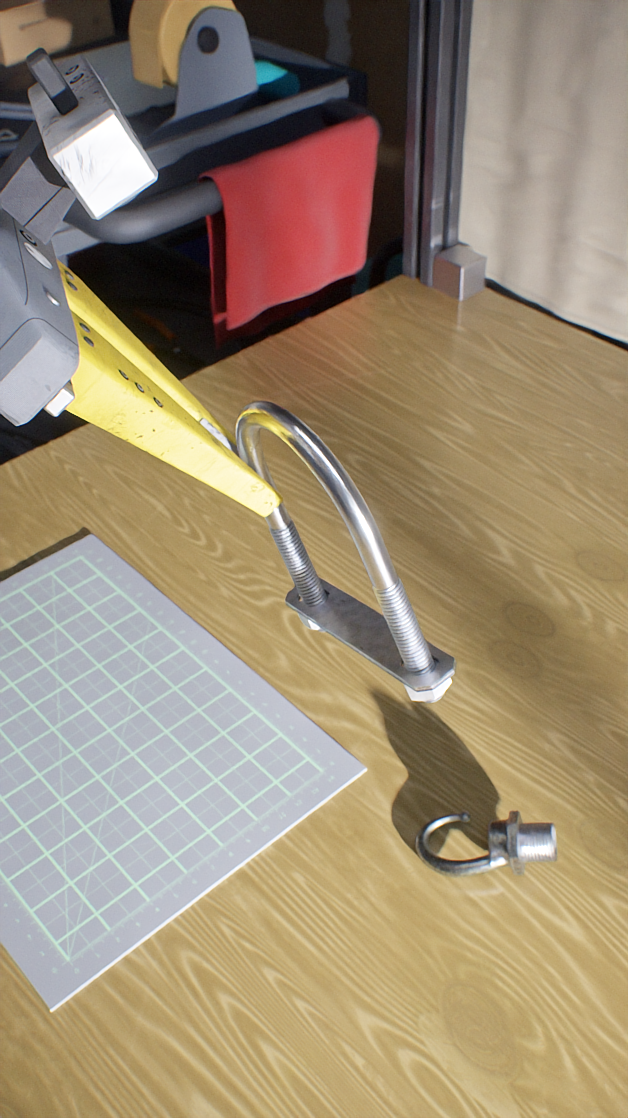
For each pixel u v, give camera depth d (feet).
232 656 2.418
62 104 1.145
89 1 4.517
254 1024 1.811
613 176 3.112
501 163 3.418
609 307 3.336
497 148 3.402
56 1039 1.803
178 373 4.718
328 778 2.164
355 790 2.151
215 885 2.002
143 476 2.930
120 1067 1.766
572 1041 1.774
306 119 3.706
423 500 2.817
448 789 2.146
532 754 2.203
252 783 2.161
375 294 3.630
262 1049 1.780
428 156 3.379
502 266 3.612
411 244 3.617
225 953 1.905
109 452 3.016
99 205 1.128
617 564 2.613
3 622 2.520
